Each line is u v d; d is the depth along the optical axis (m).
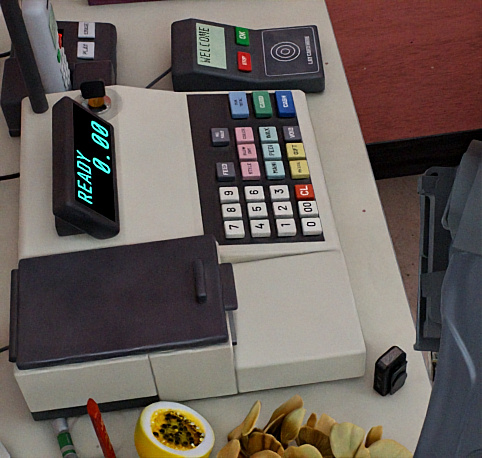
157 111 1.097
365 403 0.941
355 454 0.835
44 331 0.893
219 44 1.203
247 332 0.939
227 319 0.905
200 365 0.904
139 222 0.988
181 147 1.070
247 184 1.044
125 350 0.876
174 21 1.306
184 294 0.908
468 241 0.362
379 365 0.911
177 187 1.031
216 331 0.881
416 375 0.956
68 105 1.012
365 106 1.975
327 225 1.017
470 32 1.859
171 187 1.029
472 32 1.860
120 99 1.094
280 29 1.235
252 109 1.116
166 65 1.254
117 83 1.240
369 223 1.075
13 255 1.081
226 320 0.892
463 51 1.893
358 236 1.065
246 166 1.045
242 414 0.942
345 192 1.104
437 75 1.933
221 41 1.207
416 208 2.070
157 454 0.864
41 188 1.019
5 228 1.105
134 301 0.907
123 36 1.294
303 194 1.027
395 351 0.916
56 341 0.886
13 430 0.948
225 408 0.948
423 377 0.954
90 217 0.946
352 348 0.921
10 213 1.118
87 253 0.945
